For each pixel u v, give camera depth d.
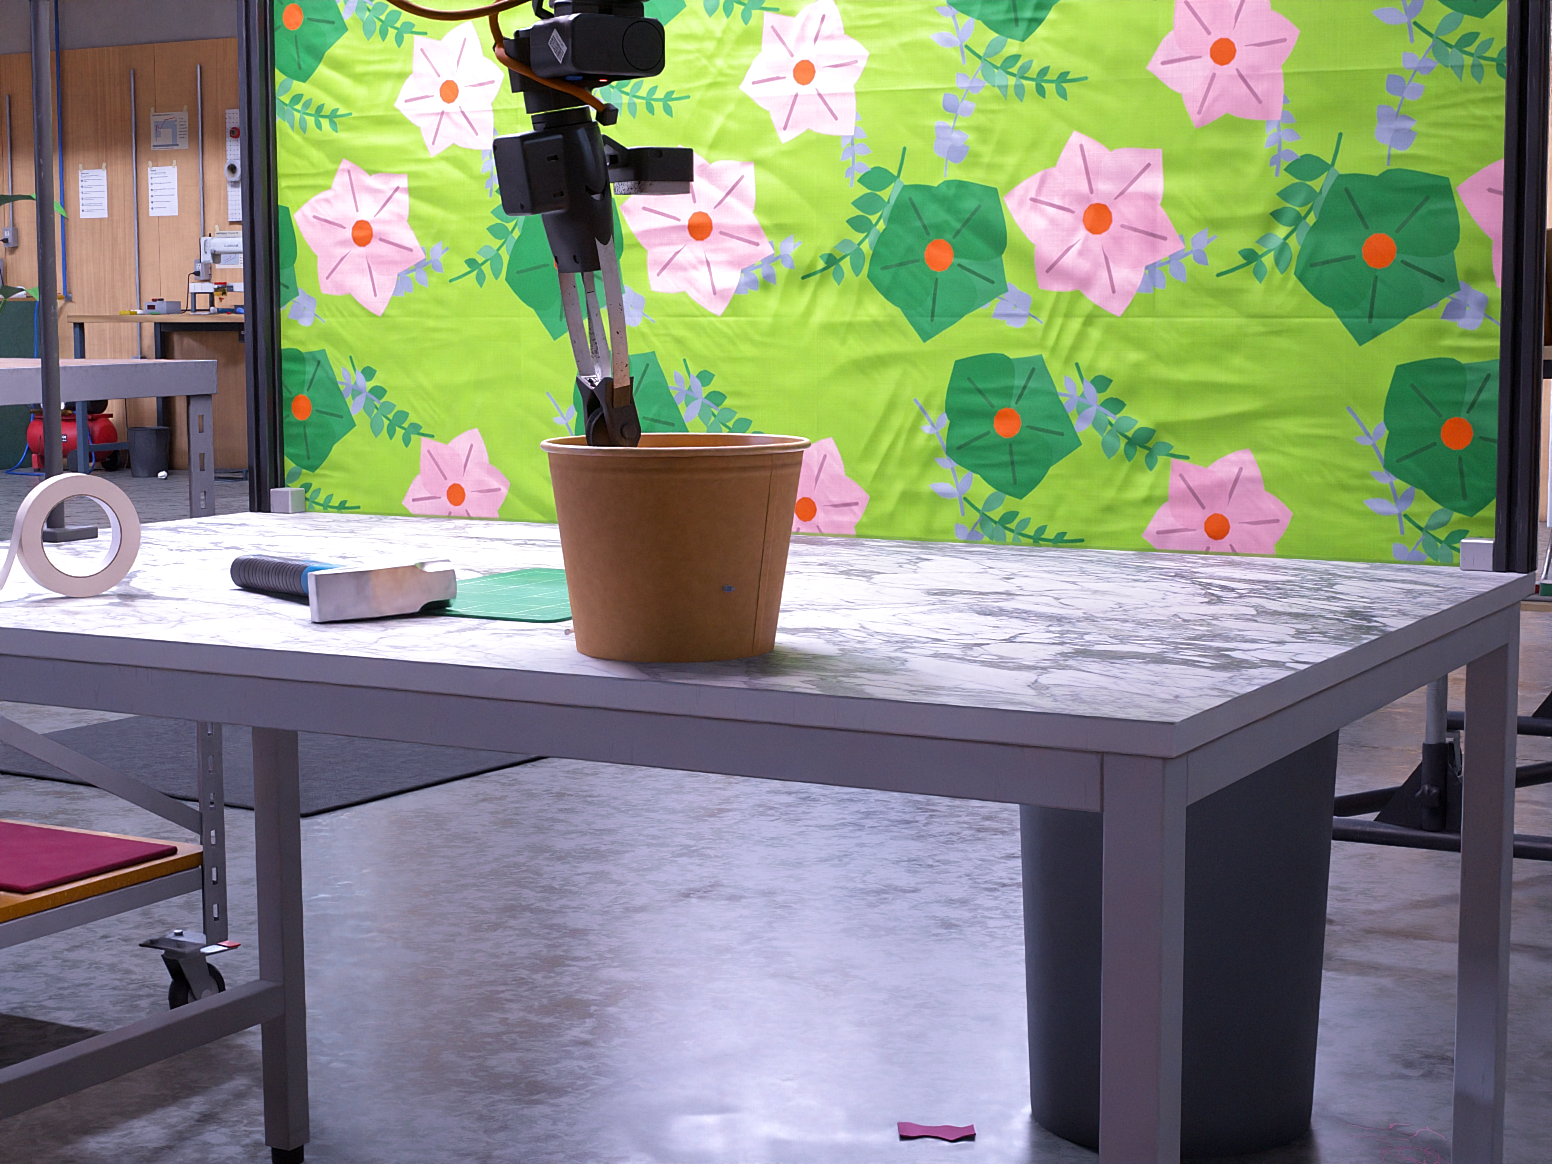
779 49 2.524
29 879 3.234
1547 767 4.491
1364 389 2.273
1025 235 2.417
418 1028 3.487
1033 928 3.036
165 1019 2.753
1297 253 2.290
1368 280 2.261
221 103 14.355
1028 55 2.397
